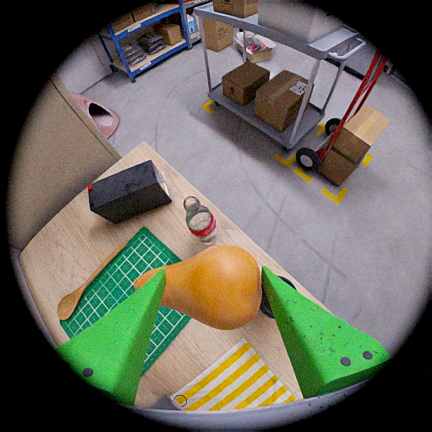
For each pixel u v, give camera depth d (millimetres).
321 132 1655
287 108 1276
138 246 428
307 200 1420
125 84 2091
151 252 421
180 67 2139
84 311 378
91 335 77
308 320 92
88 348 70
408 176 1453
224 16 976
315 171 1505
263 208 1415
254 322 362
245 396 312
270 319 363
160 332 360
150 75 2119
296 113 1467
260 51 1970
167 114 1836
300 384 79
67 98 355
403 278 1165
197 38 2246
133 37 2088
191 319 370
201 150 1643
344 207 1384
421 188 1405
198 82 2001
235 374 328
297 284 384
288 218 1376
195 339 356
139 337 87
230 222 441
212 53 2221
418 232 1274
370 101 1798
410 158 1519
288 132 1487
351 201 1398
